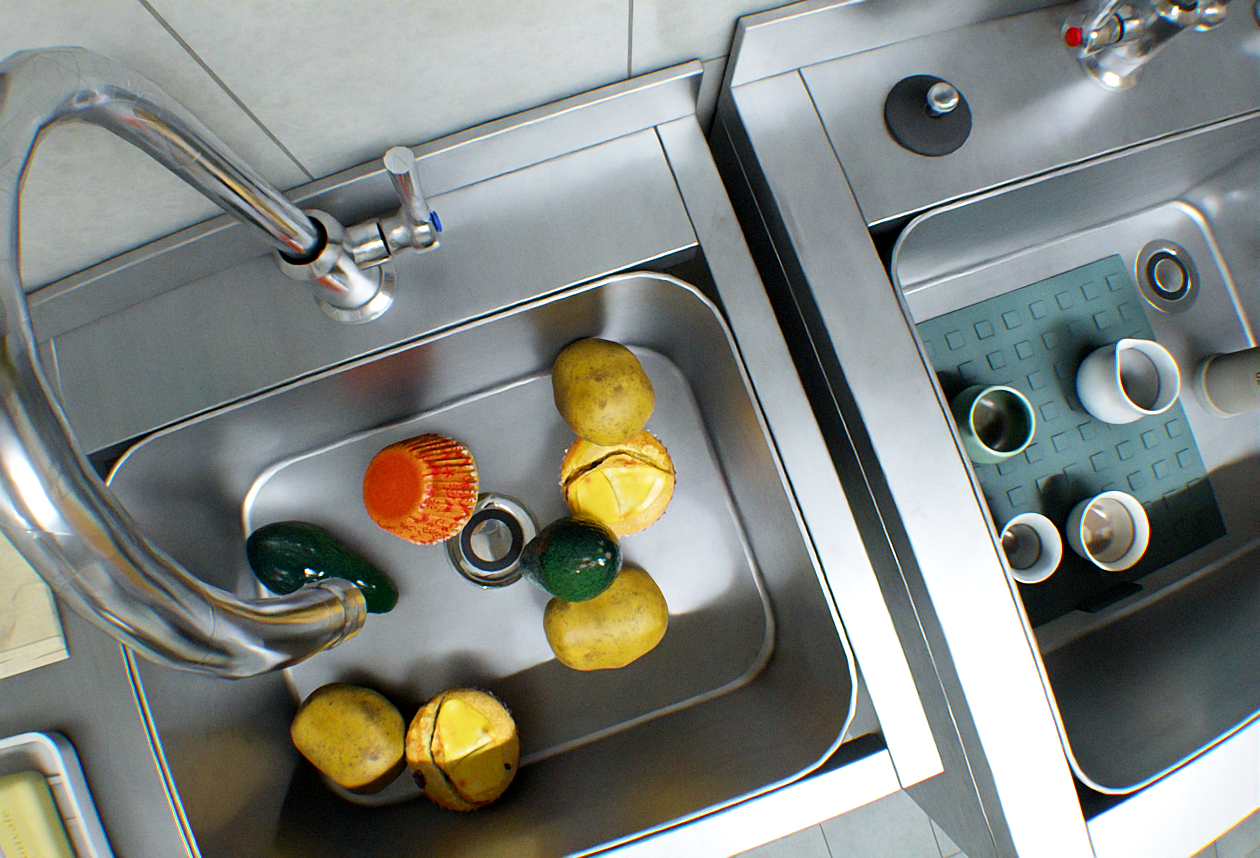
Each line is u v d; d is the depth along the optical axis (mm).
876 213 422
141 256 380
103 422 416
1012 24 444
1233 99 442
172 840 381
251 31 267
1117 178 494
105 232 358
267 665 184
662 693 558
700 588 570
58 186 305
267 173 368
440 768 492
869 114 432
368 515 574
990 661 386
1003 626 389
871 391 407
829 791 393
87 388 419
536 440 585
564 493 530
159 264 392
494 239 437
